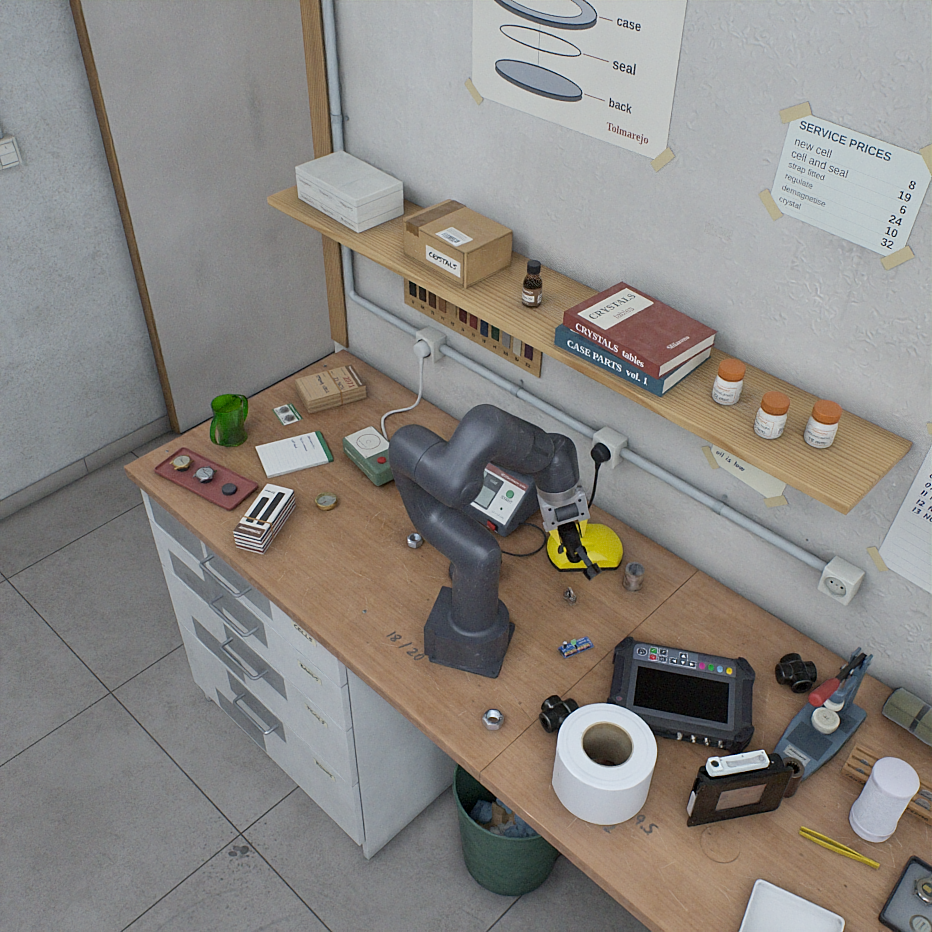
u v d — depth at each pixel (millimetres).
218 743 2664
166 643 2911
